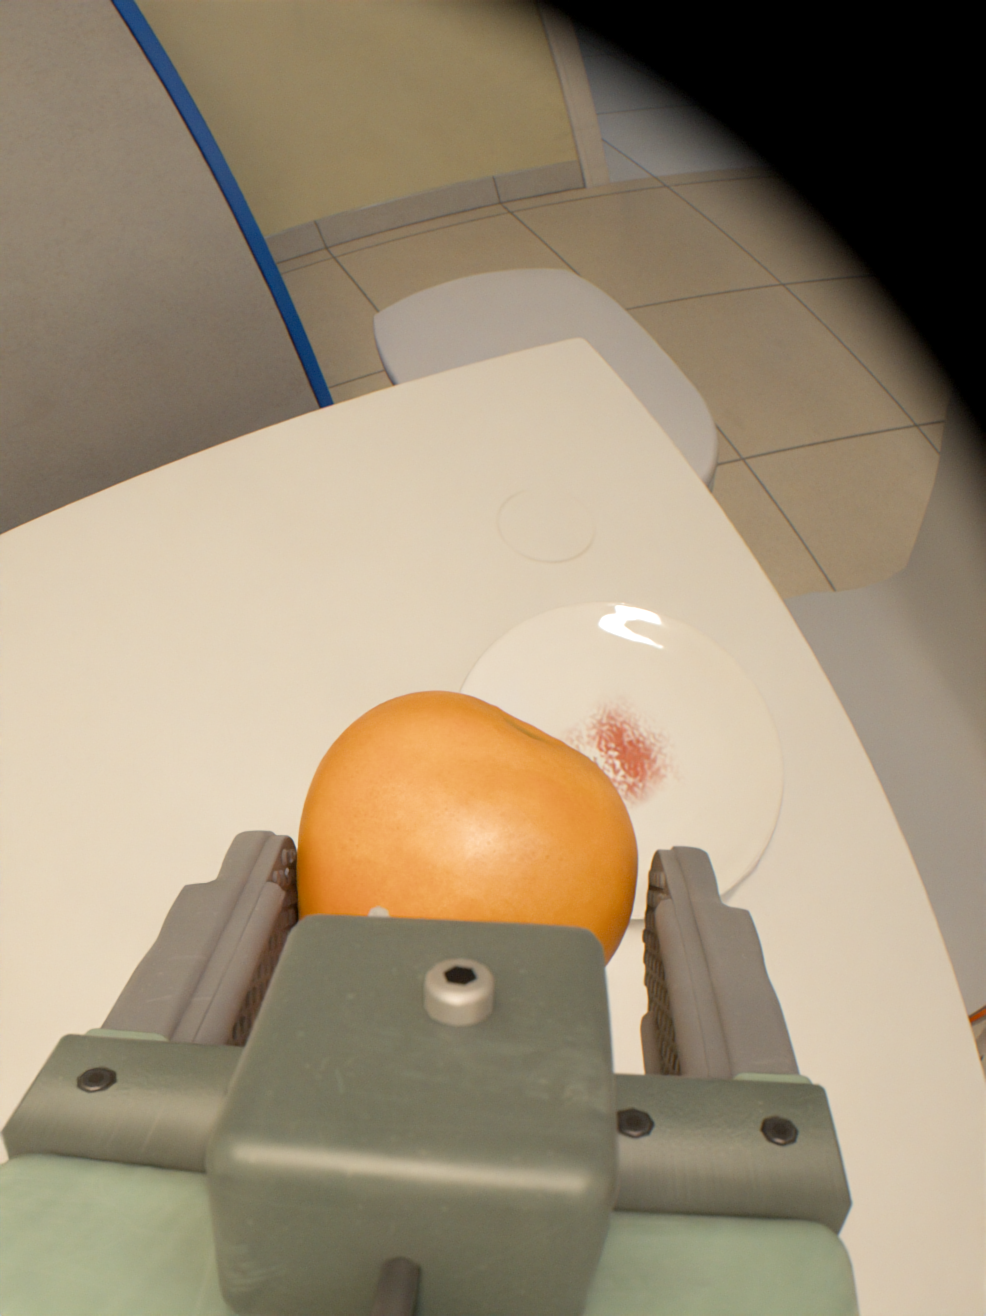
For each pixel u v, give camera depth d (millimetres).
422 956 86
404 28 1099
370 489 602
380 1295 68
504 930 86
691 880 138
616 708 476
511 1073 70
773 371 1102
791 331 1088
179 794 606
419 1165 66
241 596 627
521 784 148
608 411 524
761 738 418
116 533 696
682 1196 79
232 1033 154
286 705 588
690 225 1234
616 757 470
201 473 676
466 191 1466
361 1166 68
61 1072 120
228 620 626
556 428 542
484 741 155
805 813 409
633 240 1298
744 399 1128
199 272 687
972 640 501
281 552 622
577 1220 61
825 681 414
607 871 148
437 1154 66
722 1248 72
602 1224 61
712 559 466
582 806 148
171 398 823
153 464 902
